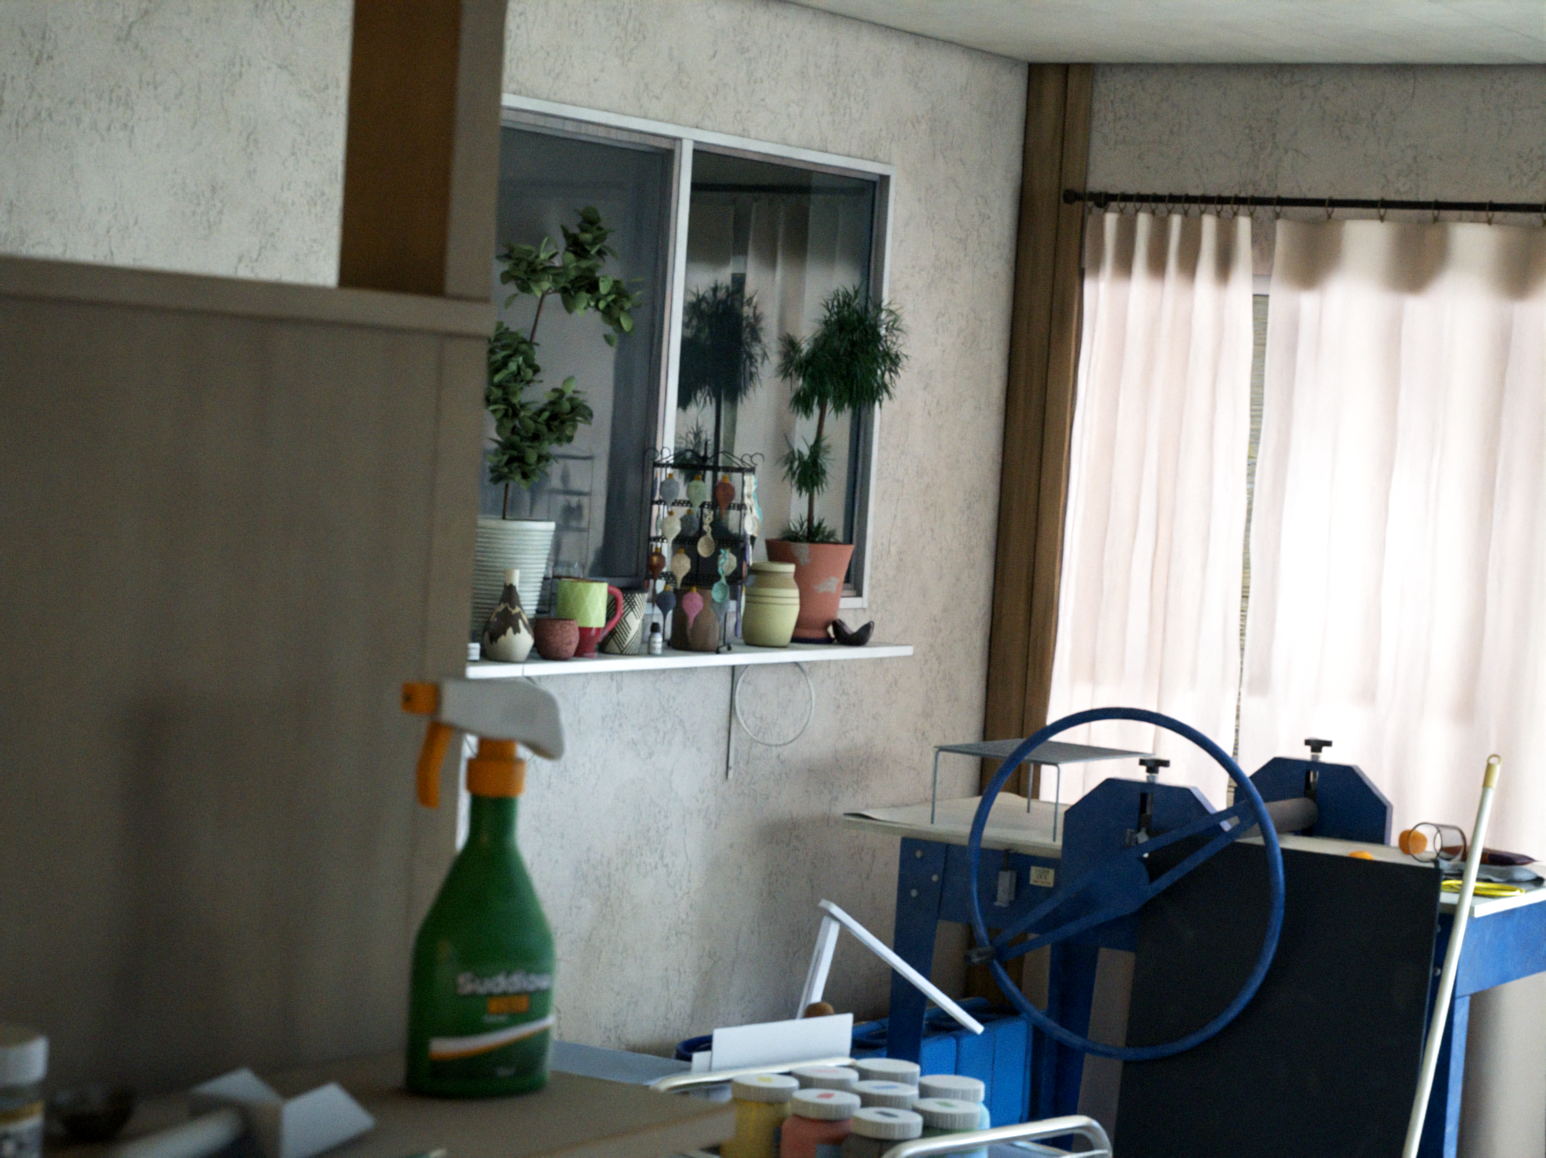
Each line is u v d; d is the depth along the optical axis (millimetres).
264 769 1853
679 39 6493
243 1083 1705
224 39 5428
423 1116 1789
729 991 6918
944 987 7679
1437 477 7023
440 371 1954
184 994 1813
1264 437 7286
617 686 6498
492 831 1845
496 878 1841
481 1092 1837
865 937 5584
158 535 1767
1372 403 7159
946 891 6683
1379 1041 6117
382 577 1925
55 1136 1688
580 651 6085
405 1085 1865
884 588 7309
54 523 1703
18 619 1687
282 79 5550
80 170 5181
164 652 1778
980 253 7537
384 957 1954
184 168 5375
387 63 1971
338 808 1909
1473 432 7041
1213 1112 6271
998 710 7710
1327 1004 6176
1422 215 7167
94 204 5212
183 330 1770
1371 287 7142
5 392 1667
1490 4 6142
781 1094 3779
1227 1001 6278
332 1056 1922
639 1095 1878
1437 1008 6004
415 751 1963
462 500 1981
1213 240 7323
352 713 1912
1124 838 6435
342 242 1989
